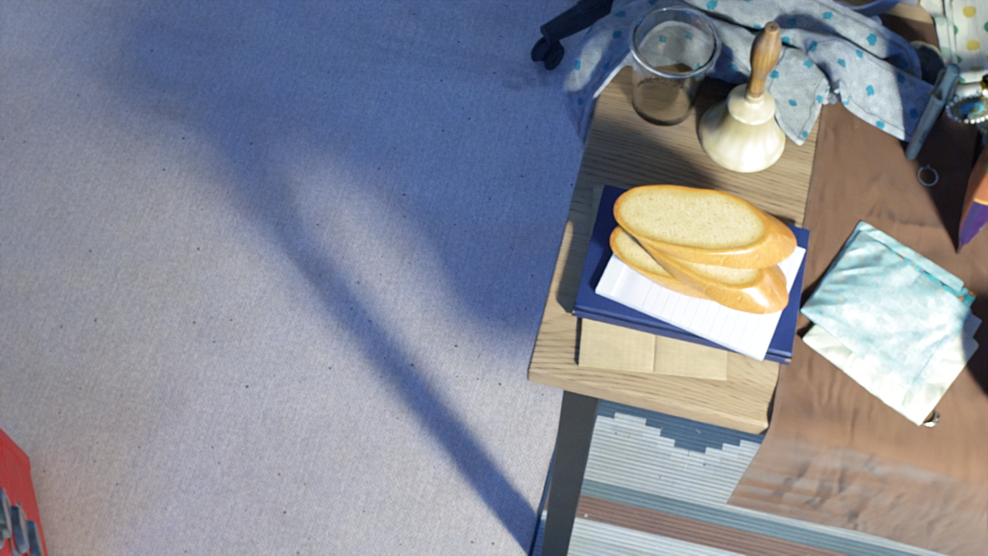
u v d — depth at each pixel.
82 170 2.028
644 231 1.012
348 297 1.919
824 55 1.110
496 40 2.146
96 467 1.792
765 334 1.037
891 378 1.031
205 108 2.083
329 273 1.938
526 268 1.941
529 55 2.131
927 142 1.151
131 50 2.142
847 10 1.153
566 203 1.995
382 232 1.971
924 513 1.087
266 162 2.033
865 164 1.140
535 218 1.982
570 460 1.301
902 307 1.062
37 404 1.837
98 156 2.041
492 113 2.075
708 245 1.007
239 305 1.913
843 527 1.172
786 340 1.042
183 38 2.153
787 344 1.040
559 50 2.080
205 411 1.833
